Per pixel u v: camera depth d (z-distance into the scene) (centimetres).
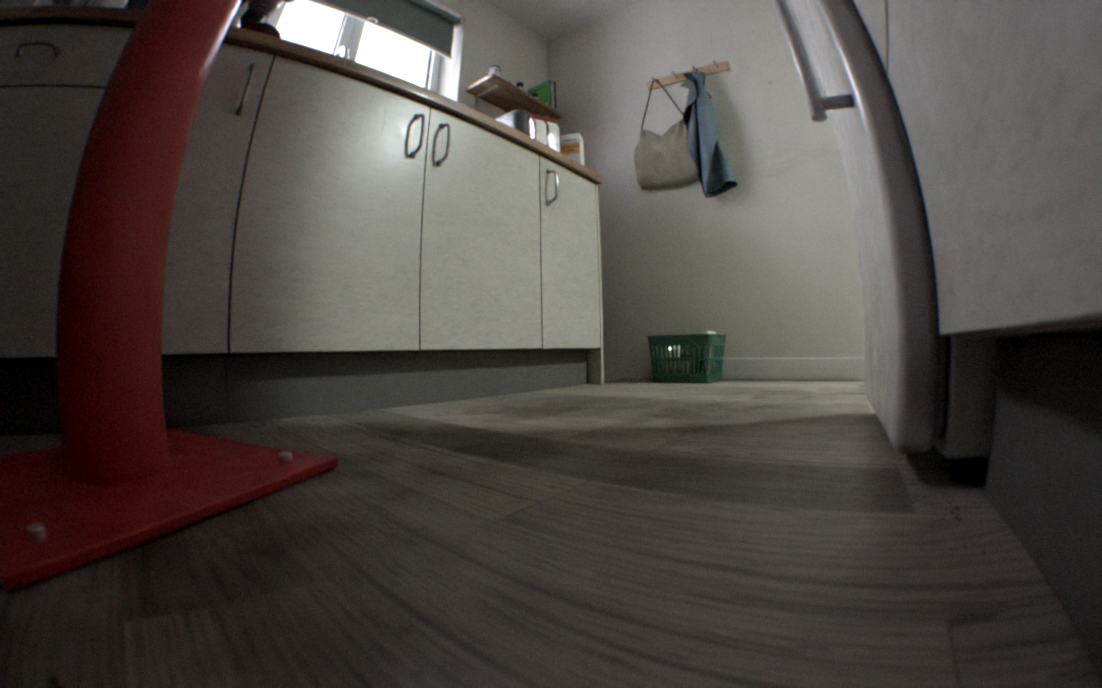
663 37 191.0
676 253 197.2
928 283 29.0
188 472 34.4
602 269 223.9
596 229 175.6
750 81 164.4
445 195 113.5
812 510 30.4
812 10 38.9
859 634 13.6
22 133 22.3
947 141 16.9
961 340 26.7
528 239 141.6
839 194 145.2
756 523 30.0
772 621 16.9
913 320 30.2
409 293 105.1
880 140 30.4
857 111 33.4
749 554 25.0
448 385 123.5
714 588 21.4
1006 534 15.5
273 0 73.2
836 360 149.7
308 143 79.9
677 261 197.1
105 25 30.3
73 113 32.2
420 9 167.6
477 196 123.1
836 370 149.7
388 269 100.0
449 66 191.7
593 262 173.1
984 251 14.8
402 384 110.9
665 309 202.0
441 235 112.9
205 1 27.5
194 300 62.4
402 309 103.5
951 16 8.9
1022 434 16.6
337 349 89.3
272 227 75.4
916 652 10.5
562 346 155.8
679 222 195.4
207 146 60.5
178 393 63.9
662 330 203.3
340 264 89.5
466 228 120.0
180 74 28.8
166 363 61.9
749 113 167.4
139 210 28.6
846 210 144.0
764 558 24.0
